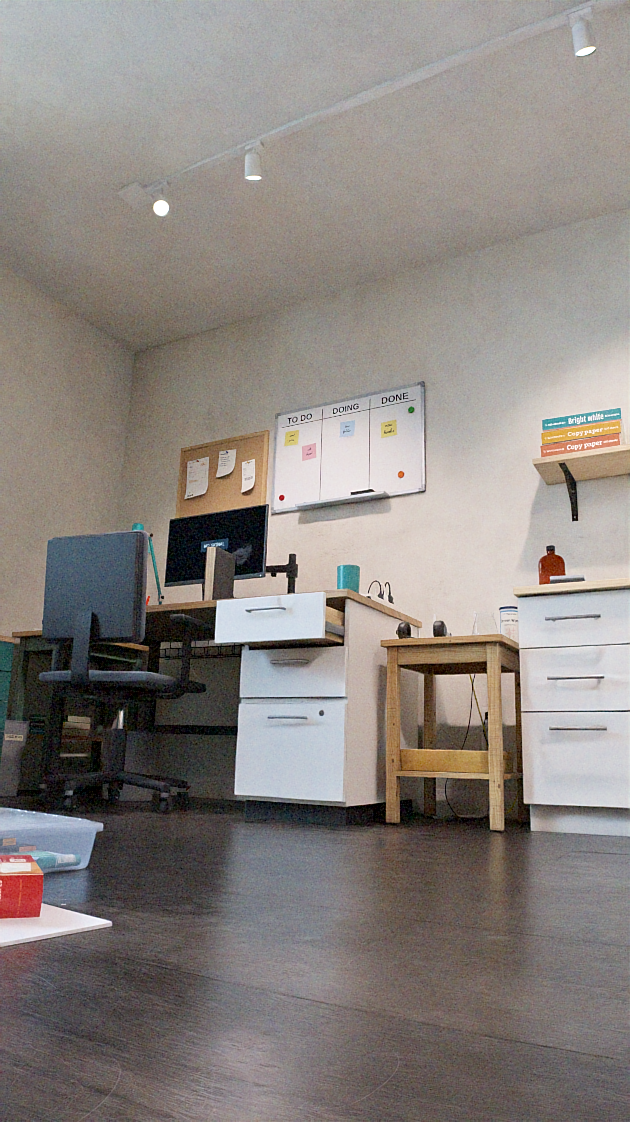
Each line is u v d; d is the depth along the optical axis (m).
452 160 2.813
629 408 2.829
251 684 2.522
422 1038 0.580
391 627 2.714
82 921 0.908
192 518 3.352
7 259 3.477
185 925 0.934
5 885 0.898
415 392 3.305
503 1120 0.444
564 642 2.303
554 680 2.291
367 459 3.347
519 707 2.593
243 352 3.887
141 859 1.466
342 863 1.511
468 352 3.231
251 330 3.896
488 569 2.960
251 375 3.821
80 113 2.633
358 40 2.323
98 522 3.929
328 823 2.319
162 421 4.063
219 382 3.921
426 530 3.134
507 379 3.110
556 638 2.317
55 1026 0.574
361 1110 0.455
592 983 0.728
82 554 2.584
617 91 2.462
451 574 3.033
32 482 3.563
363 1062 0.530
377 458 3.322
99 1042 0.547
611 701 2.195
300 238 3.294
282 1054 0.541
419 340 3.370
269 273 3.550
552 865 1.541
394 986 0.712
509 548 2.938
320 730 2.354
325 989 0.698
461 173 2.877
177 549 3.353
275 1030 0.589
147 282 3.642
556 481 2.872
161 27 2.292
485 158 2.795
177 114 2.635
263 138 2.714
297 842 1.838
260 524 3.156
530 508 2.933
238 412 3.805
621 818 2.150
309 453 3.511
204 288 3.682
